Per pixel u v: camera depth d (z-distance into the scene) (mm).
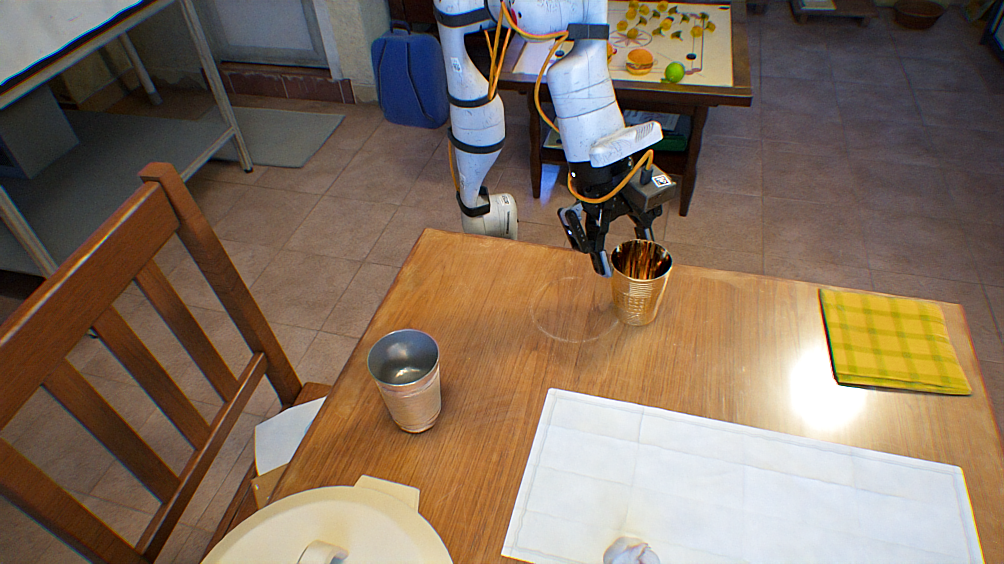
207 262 929
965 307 1790
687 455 681
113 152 2251
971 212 2087
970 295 1822
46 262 1695
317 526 524
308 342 1840
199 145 2248
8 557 1415
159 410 1693
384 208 2286
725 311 829
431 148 2558
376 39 2481
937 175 2243
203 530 1442
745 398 730
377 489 596
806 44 3052
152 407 1701
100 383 1772
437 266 925
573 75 690
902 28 3129
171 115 2899
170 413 867
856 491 639
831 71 2846
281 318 1916
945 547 594
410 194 2339
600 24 676
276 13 2739
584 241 763
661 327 816
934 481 642
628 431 706
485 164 1114
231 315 1008
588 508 645
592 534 625
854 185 2228
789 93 2718
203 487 1520
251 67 2938
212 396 1717
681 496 648
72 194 2071
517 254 934
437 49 2462
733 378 752
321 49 2792
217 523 1451
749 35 3157
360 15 2573
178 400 881
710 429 703
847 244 2009
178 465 1567
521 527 635
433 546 518
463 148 1091
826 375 747
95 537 738
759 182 2271
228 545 522
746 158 2383
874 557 591
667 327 815
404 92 2564
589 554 611
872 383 728
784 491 644
